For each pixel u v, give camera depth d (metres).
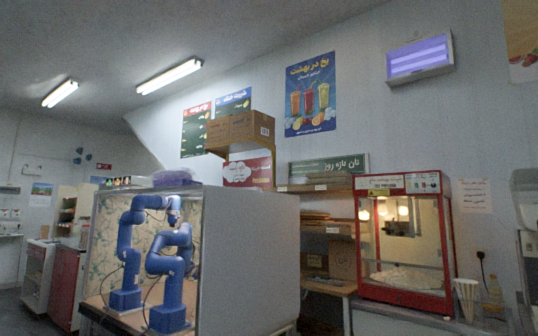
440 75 1.841
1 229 4.496
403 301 1.394
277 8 2.239
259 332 1.223
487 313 1.355
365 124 2.112
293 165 2.404
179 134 3.679
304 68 2.550
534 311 1.098
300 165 2.359
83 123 5.438
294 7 2.223
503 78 1.631
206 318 1.000
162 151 3.882
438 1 1.918
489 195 1.591
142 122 4.386
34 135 4.943
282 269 1.391
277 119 2.663
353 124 2.172
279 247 1.389
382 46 2.120
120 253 1.504
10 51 2.969
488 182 1.603
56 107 4.604
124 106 4.475
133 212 1.492
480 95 1.689
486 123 1.650
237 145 2.416
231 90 3.151
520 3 1.633
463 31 1.796
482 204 1.605
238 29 2.510
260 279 1.252
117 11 2.323
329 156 2.261
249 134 2.249
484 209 1.596
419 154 1.850
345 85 2.266
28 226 4.760
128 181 2.818
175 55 2.960
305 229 1.846
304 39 2.603
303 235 2.302
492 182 1.592
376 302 1.480
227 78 3.227
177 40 2.697
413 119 1.905
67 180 5.264
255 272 1.230
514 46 1.620
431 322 1.247
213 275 1.043
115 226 1.763
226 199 1.133
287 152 2.531
